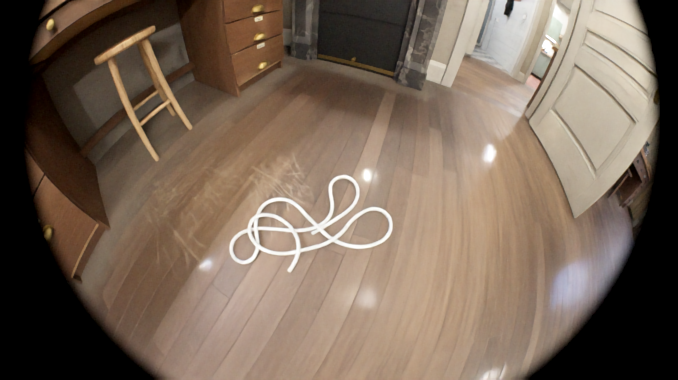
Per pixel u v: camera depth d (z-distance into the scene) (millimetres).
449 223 485
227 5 591
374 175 632
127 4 287
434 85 1271
